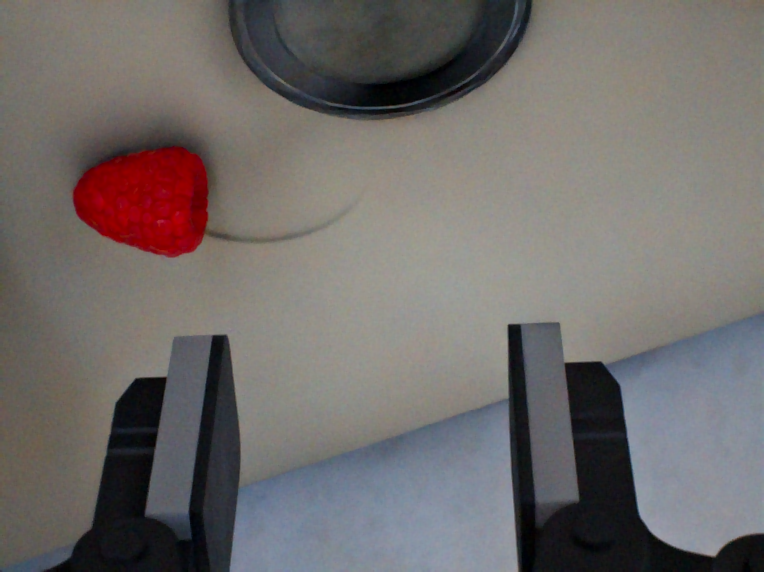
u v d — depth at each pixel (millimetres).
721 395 458
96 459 463
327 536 486
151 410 248
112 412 449
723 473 446
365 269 417
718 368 462
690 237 416
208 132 381
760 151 397
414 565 470
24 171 386
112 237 378
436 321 432
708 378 462
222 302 422
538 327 252
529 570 230
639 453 459
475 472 477
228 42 363
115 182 374
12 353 430
